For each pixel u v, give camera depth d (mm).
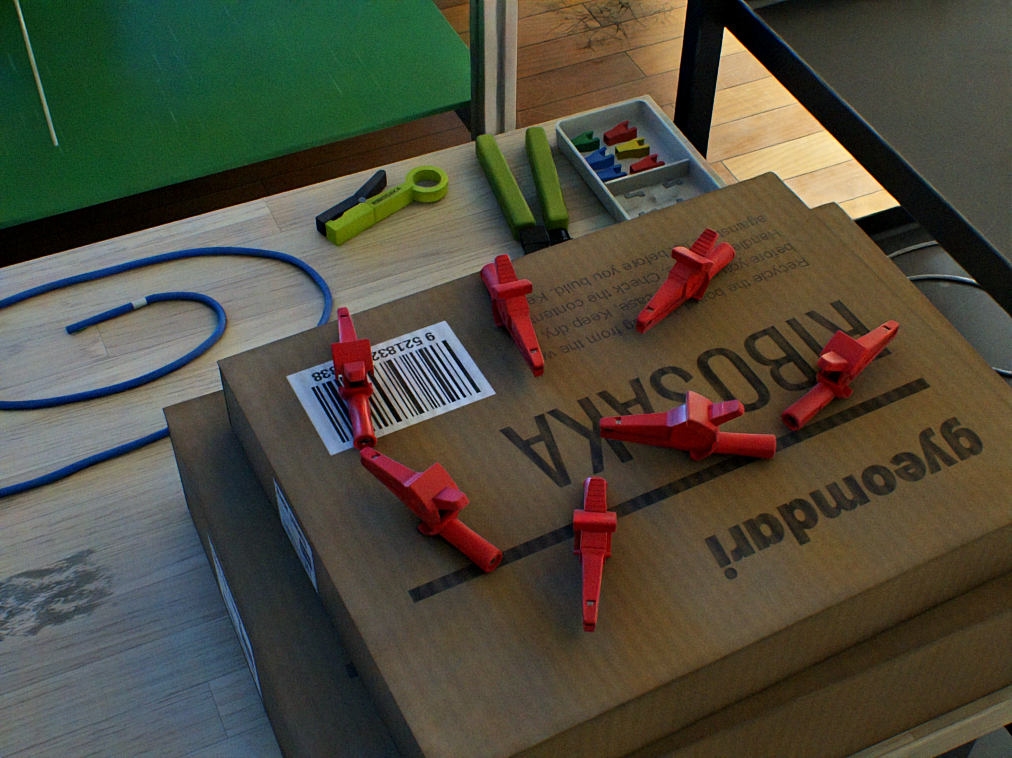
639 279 848
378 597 691
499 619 684
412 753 662
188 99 2058
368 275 1073
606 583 699
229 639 854
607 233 875
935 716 823
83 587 878
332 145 2372
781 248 868
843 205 2284
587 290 840
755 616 687
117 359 1010
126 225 2229
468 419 770
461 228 1111
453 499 686
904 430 769
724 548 715
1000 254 972
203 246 1092
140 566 890
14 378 997
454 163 1165
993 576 768
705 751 717
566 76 2514
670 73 2524
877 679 748
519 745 639
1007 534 738
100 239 2206
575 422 770
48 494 927
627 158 1166
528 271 851
